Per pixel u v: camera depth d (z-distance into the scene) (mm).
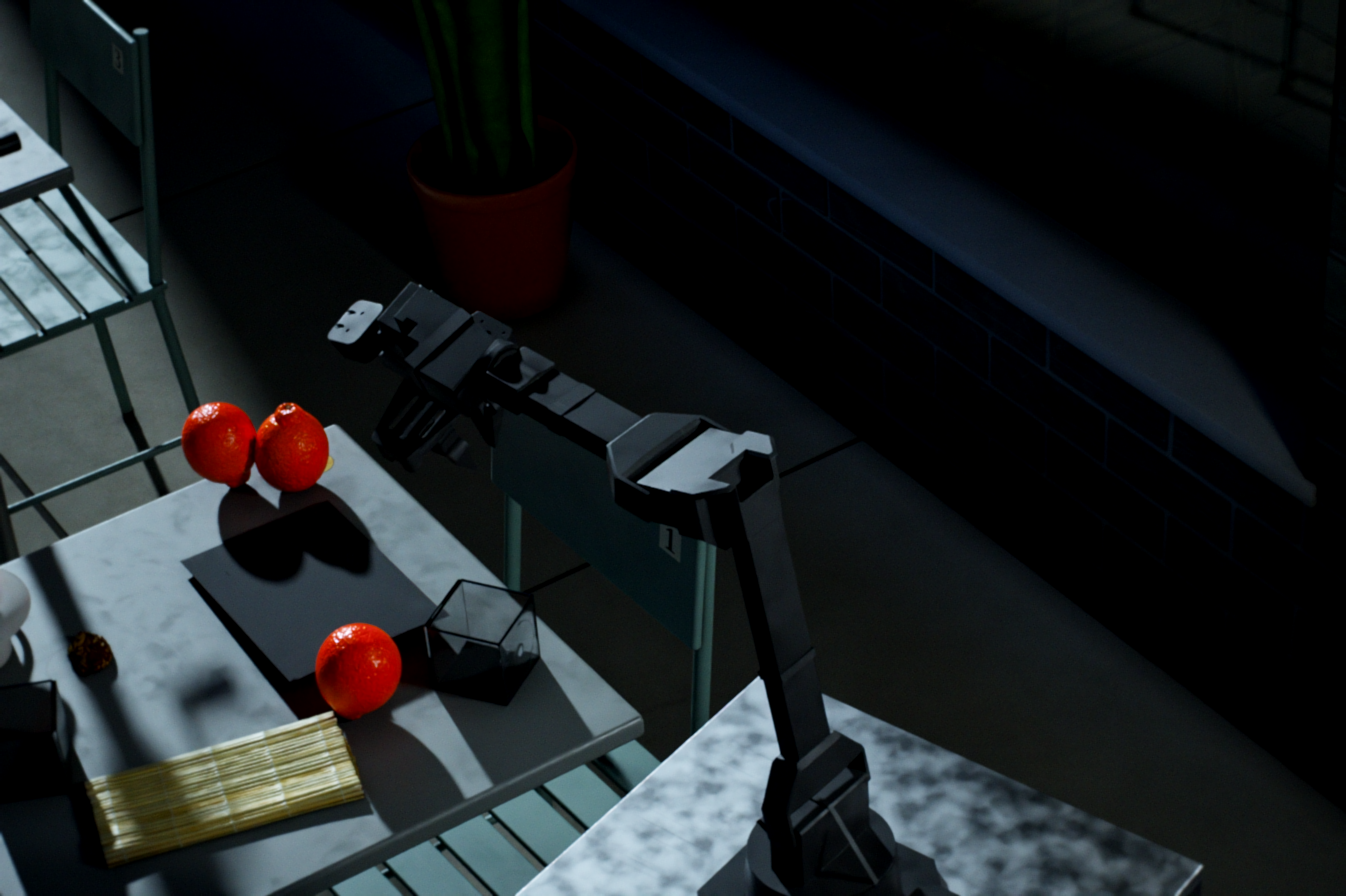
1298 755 3633
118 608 2882
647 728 3806
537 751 2676
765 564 2228
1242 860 3537
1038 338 3789
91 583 2917
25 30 5537
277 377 4516
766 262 4335
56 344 4631
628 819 2538
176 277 4771
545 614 4008
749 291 4415
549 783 3060
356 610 2824
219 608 2873
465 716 2721
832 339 4255
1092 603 3919
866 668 3877
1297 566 3489
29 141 3664
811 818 2323
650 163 4535
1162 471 3661
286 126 5158
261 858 2580
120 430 4426
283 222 4891
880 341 4140
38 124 5227
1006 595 3983
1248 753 3693
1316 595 3477
